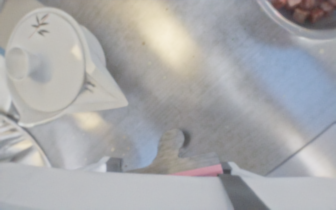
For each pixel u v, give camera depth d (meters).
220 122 0.197
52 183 0.081
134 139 0.218
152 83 0.202
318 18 0.146
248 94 0.187
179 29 0.186
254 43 0.177
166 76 0.198
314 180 0.095
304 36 0.130
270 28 0.172
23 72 0.142
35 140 0.246
